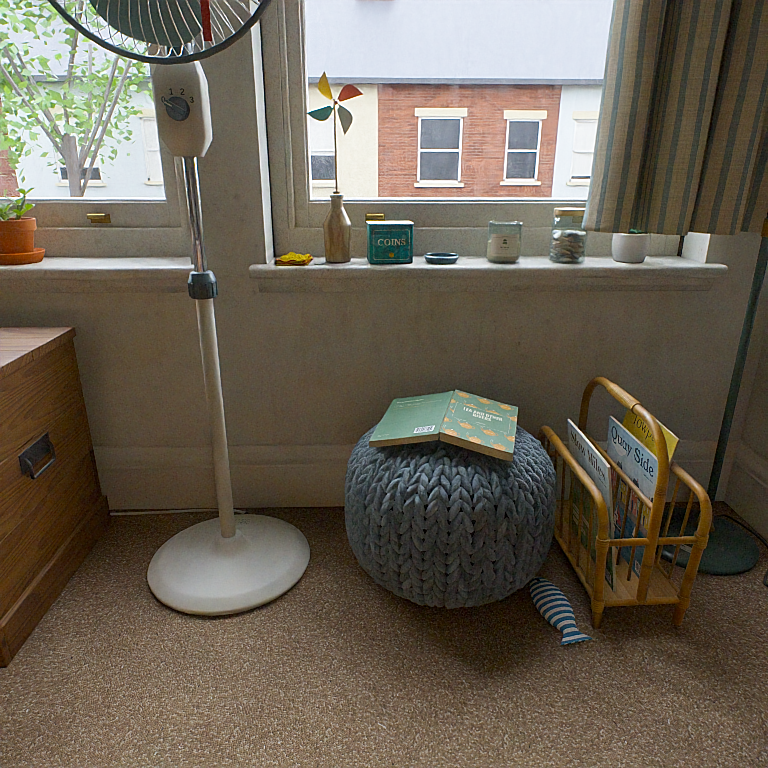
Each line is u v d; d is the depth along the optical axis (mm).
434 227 1463
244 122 1243
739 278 1389
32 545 1144
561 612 1133
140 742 908
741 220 1165
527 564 1109
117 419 1464
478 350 1431
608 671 1039
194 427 1478
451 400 1206
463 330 1412
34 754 889
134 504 1523
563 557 1343
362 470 1143
